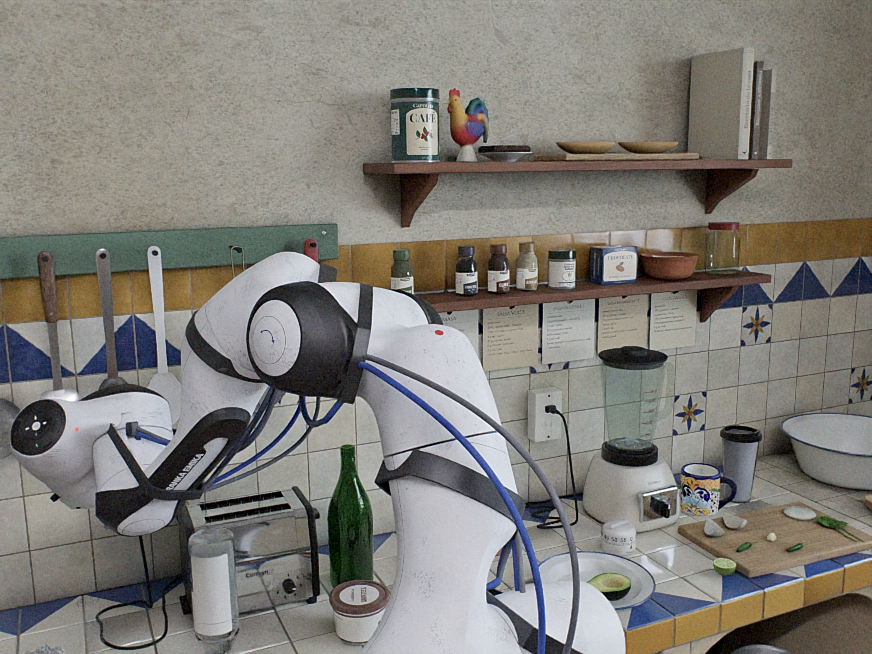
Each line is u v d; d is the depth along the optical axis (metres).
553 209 1.848
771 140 1.859
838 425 2.235
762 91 1.858
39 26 1.378
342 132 1.621
